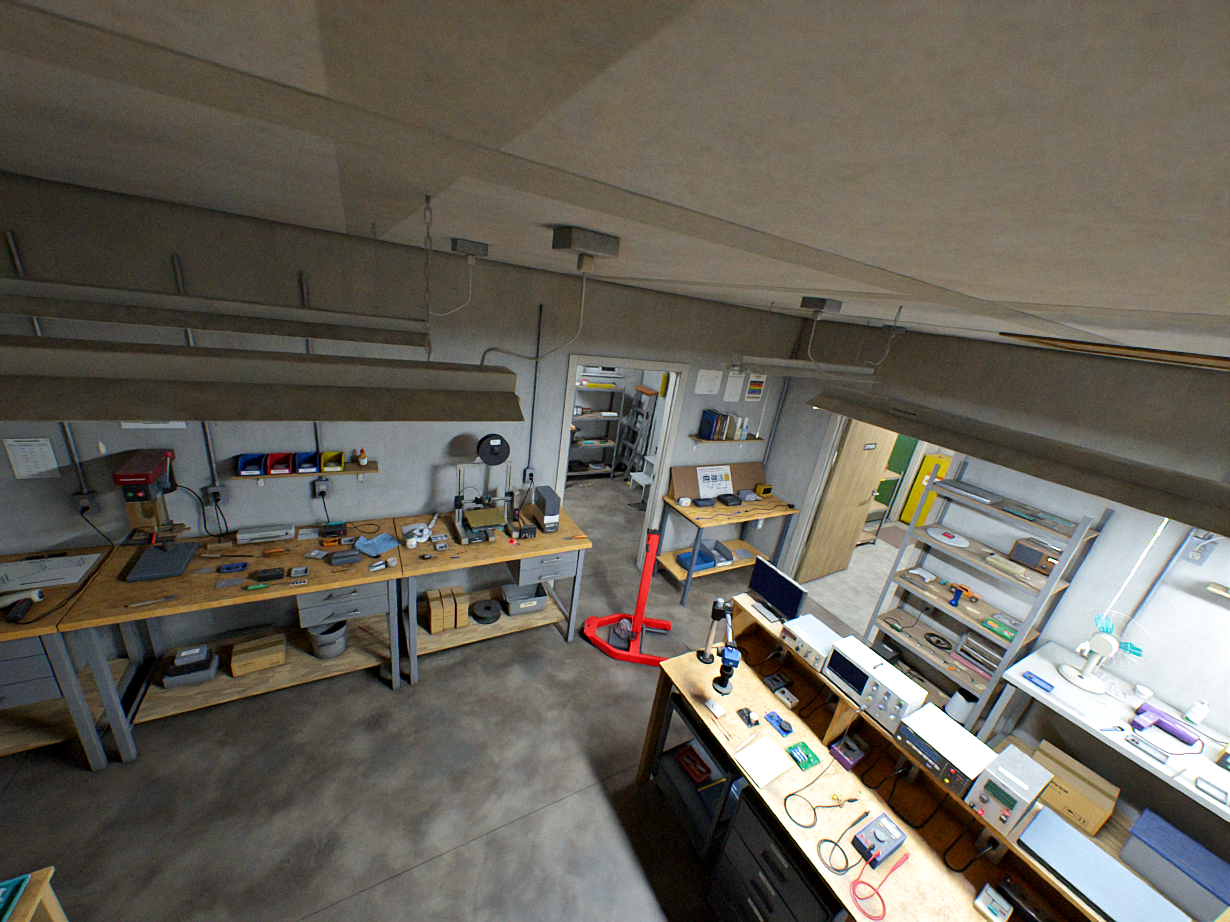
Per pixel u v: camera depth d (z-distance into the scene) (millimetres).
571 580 4176
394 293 2568
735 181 423
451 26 234
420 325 1594
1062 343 1954
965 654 3116
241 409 673
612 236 905
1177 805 2413
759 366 2457
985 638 3008
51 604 1948
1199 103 202
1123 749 2092
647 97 281
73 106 537
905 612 3565
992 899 1409
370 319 1514
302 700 2663
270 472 2469
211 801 2118
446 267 2647
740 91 256
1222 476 2230
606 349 3358
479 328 2863
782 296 1873
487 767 2456
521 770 2468
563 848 2151
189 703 2361
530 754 2560
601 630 3605
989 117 242
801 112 269
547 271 2938
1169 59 178
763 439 4326
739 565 4456
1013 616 2986
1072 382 2681
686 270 1392
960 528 3226
